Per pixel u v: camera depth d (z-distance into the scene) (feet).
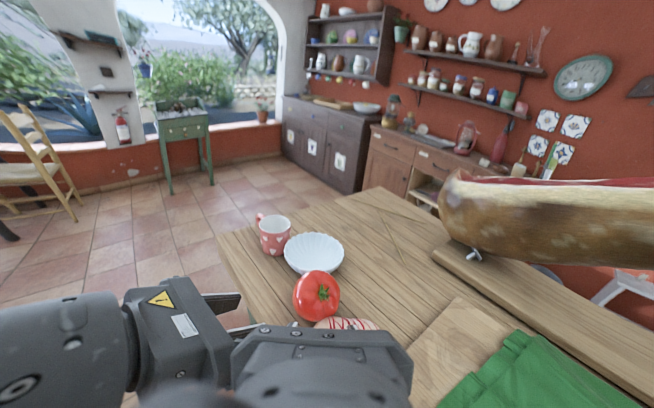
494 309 1.547
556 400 0.872
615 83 3.854
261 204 8.043
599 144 4.165
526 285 1.633
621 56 3.765
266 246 1.741
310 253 1.822
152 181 8.541
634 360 1.186
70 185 6.209
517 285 1.628
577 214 1.153
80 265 4.704
